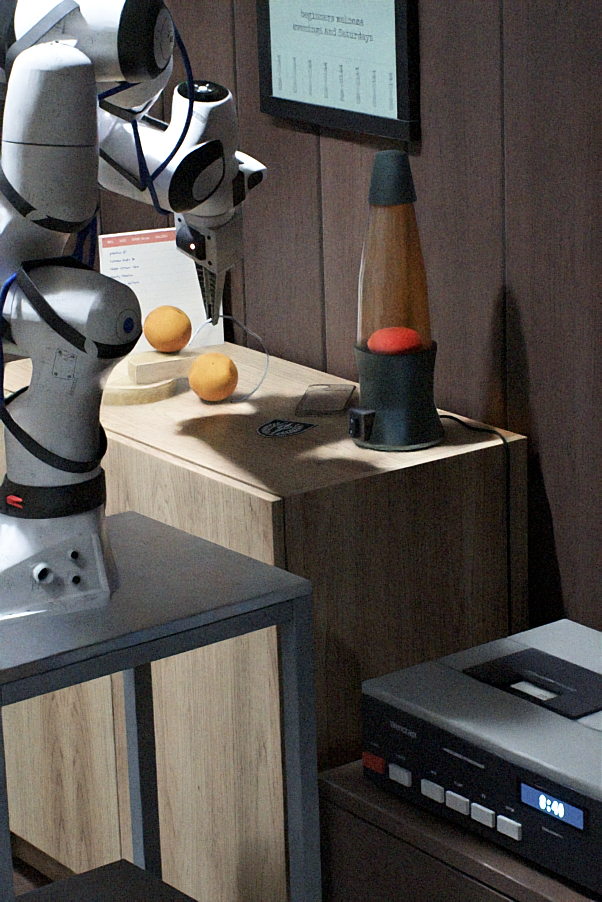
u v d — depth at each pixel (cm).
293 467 341.0
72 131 291.9
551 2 332.6
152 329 377.0
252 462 343.8
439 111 355.5
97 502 303.4
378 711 310.0
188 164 333.9
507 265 349.9
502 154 346.6
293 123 383.9
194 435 357.0
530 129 340.7
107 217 432.4
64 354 292.9
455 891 300.1
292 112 380.4
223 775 350.5
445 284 361.8
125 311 292.0
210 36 397.4
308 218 385.5
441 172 357.7
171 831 365.1
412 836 305.1
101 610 300.9
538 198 342.1
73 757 384.8
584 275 337.6
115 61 297.5
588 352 339.8
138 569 314.4
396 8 355.8
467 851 297.7
